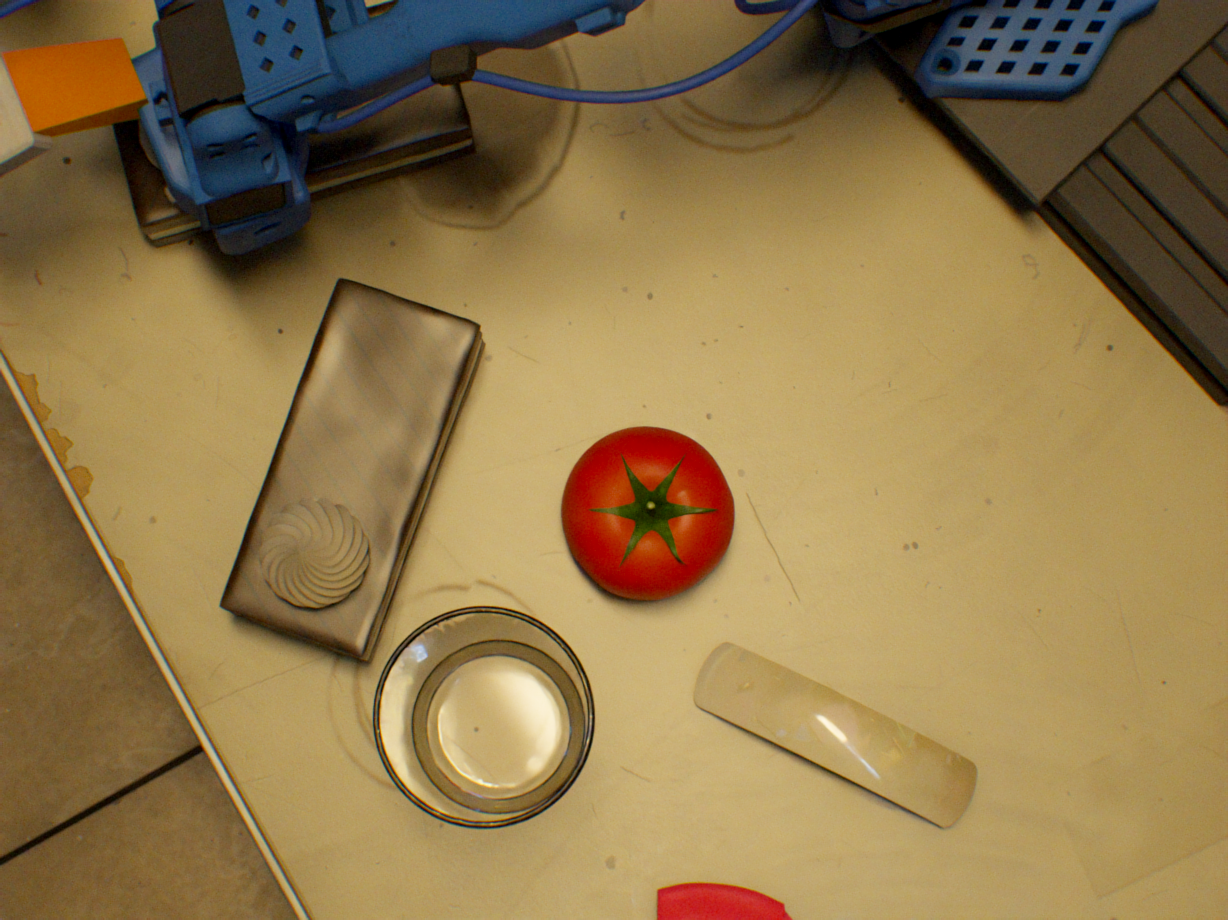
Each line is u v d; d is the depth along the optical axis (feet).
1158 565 3.399
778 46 3.473
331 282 3.443
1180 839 3.362
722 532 3.284
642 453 3.268
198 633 3.395
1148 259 3.307
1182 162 3.321
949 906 3.354
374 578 3.267
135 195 3.319
